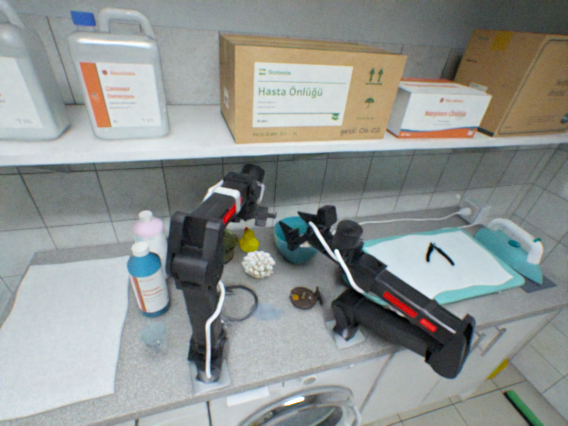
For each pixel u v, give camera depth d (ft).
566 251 4.991
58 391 2.244
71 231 3.414
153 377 2.395
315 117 2.338
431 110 2.610
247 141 2.287
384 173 4.233
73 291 2.986
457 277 3.268
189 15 2.578
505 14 3.383
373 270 2.312
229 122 2.418
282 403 3.109
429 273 3.284
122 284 3.106
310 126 2.371
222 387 2.380
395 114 2.691
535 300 3.439
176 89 2.872
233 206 1.962
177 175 3.386
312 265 3.608
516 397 5.347
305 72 2.114
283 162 3.675
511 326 3.775
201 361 2.249
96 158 1.995
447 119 2.707
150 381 2.368
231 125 2.342
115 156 2.022
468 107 2.687
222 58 2.404
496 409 5.326
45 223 3.274
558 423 5.246
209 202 1.839
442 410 5.227
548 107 2.974
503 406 5.380
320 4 2.807
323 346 2.750
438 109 2.621
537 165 5.096
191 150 2.148
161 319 2.832
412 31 3.195
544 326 5.437
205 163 3.398
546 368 5.482
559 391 5.334
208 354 2.105
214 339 2.109
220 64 2.539
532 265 3.635
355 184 4.201
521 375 5.890
